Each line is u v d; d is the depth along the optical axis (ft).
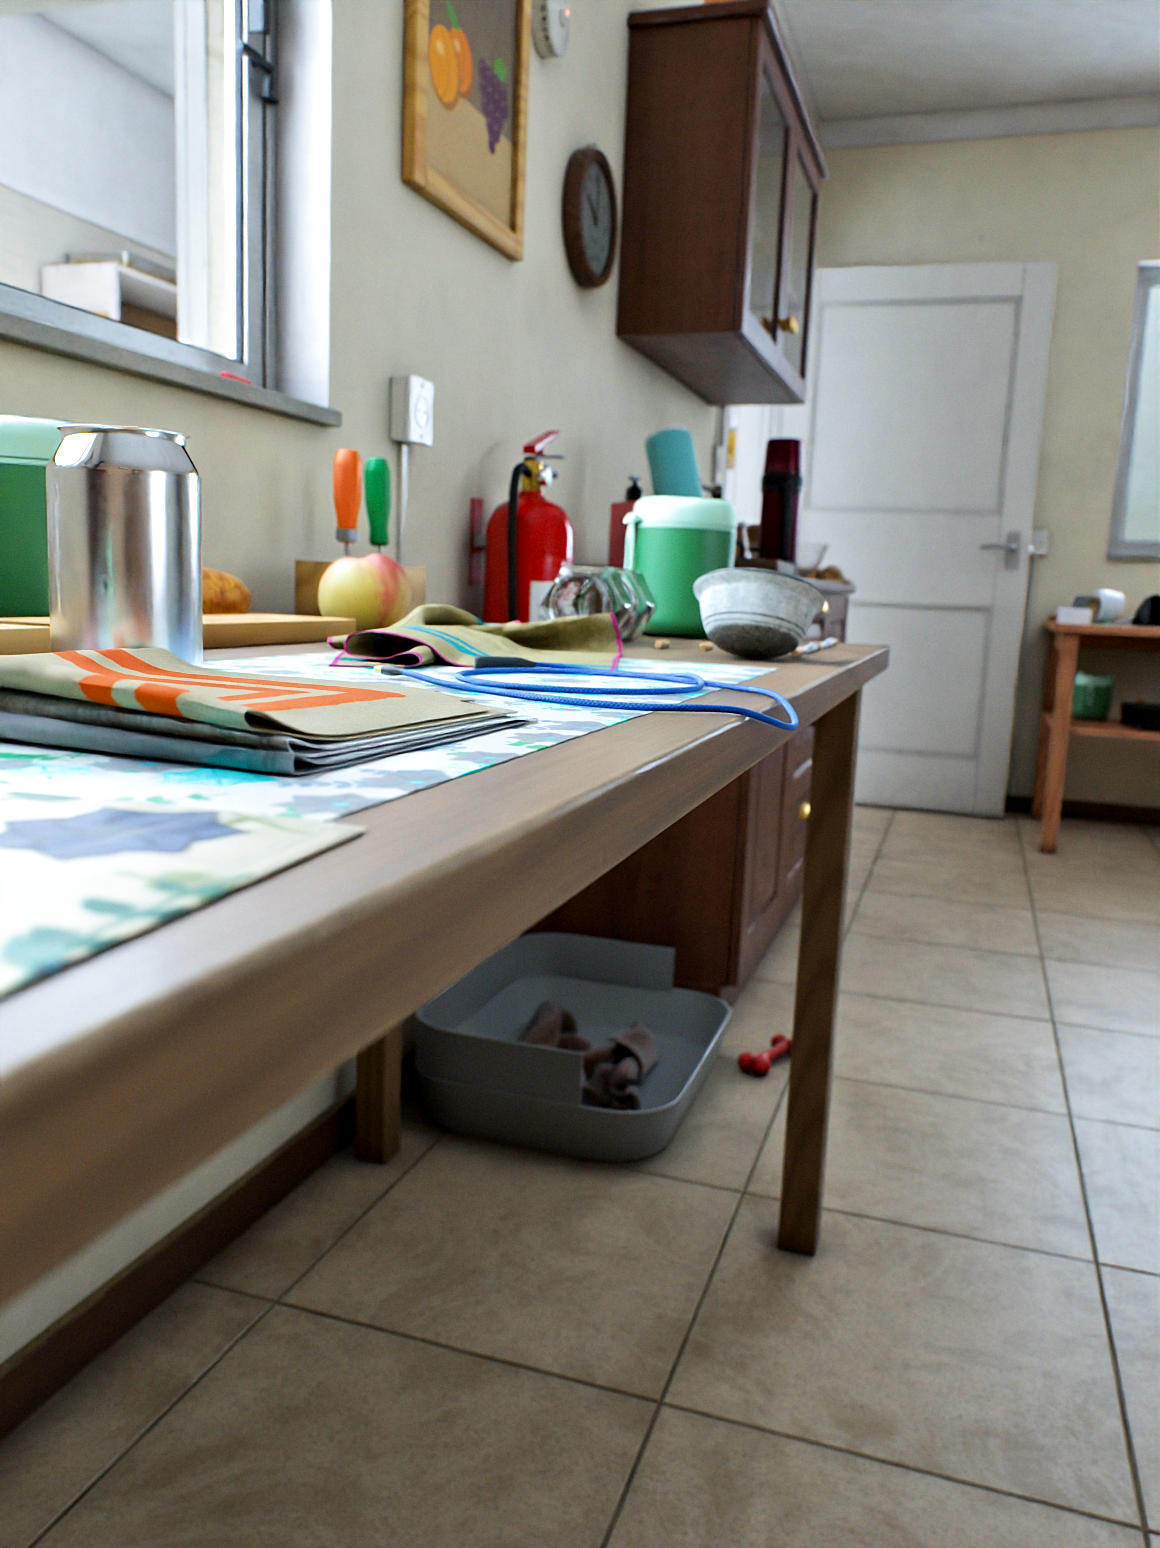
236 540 4.361
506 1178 5.312
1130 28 11.937
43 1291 3.739
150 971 0.529
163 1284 4.291
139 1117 0.485
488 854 0.824
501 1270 4.600
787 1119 4.744
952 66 12.958
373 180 5.062
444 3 5.459
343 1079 5.520
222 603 3.534
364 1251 4.689
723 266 8.110
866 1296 4.532
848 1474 3.609
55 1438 3.617
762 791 7.363
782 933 9.332
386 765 1.123
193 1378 3.911
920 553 14.556
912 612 14.714
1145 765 14.604
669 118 8.093
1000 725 14.563
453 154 5.680
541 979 7.255
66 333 3.381
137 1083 0.482
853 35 12.342
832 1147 5.745
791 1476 3.591
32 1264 0.434
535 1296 4.442
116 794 0.924
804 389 10.984
